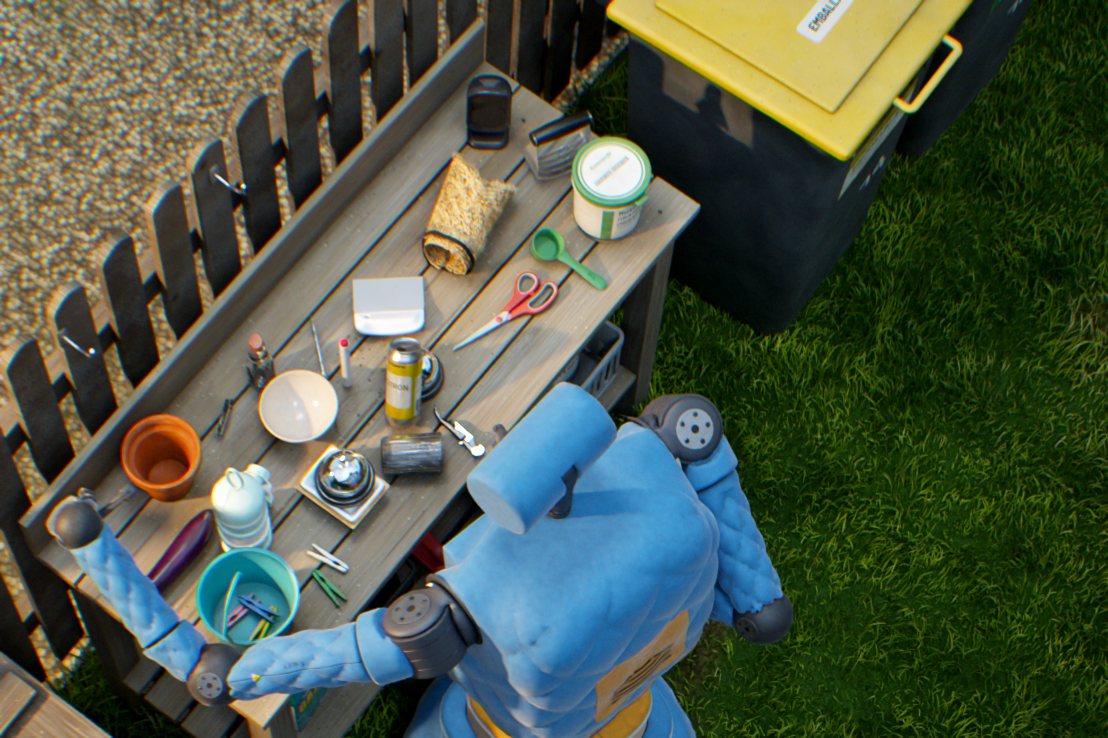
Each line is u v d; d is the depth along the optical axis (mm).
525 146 4273
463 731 4305
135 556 3949
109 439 3896
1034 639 4998
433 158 4242
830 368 5093
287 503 4012
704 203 4741
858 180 4706
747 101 4263
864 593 4979
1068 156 5363
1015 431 5097
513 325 4162
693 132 4523
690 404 3661
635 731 4244
